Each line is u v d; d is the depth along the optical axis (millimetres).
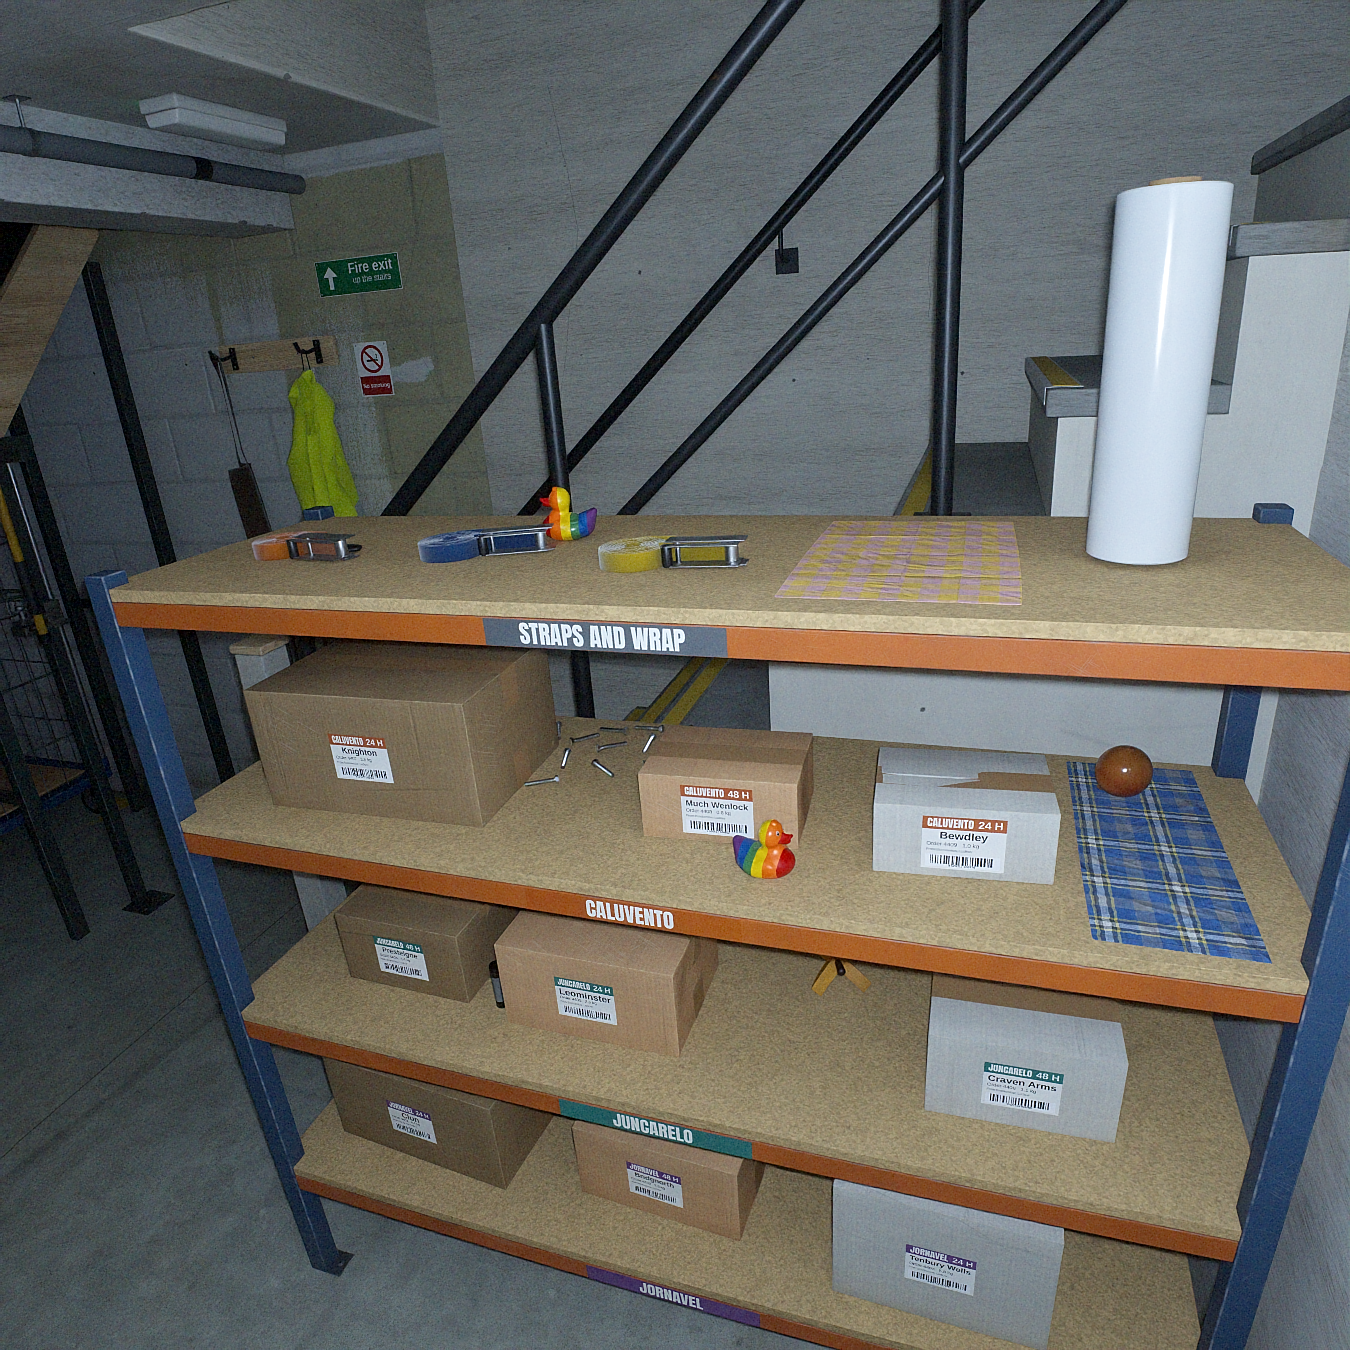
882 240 1277
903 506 1529
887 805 1092
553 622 1015
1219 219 849
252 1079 1566
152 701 1311
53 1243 1832
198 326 2850
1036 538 1149
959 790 1110
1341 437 1117
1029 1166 1135
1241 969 915
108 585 1231
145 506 3026
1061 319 2079
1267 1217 1004
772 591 998
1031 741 1455
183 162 2152
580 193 2320
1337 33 1727
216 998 2549
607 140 2250
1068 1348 1261
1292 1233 1099
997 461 1936
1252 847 1118
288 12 1832
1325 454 1169
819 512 2433
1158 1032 1329
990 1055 1164
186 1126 2116
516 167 2347
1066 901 1045
